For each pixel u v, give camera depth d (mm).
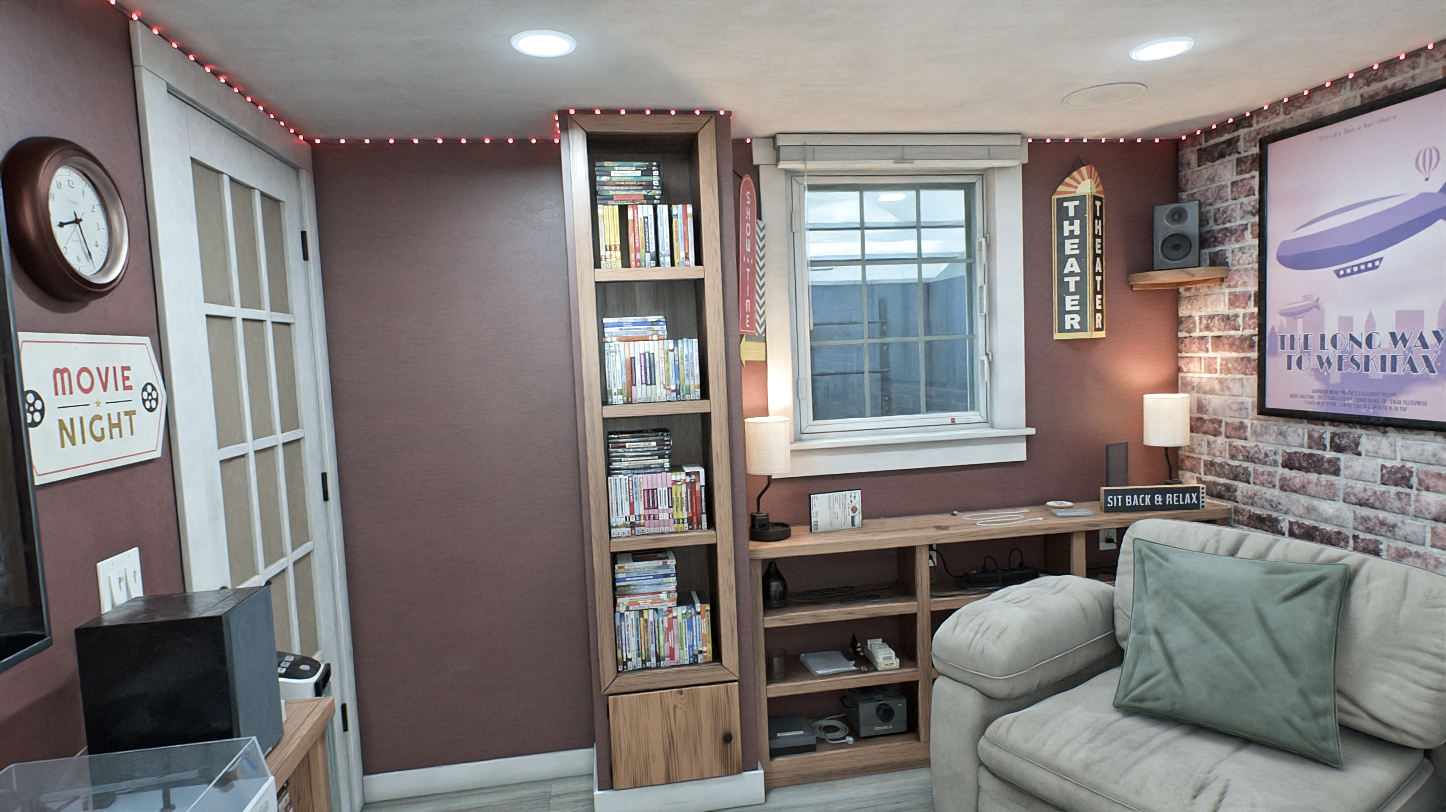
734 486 2431
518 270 2584
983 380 2941
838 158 2652
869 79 2121
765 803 2505
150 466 1523
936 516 2840
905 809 2440
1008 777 1982
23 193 1180
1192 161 2871
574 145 2264
